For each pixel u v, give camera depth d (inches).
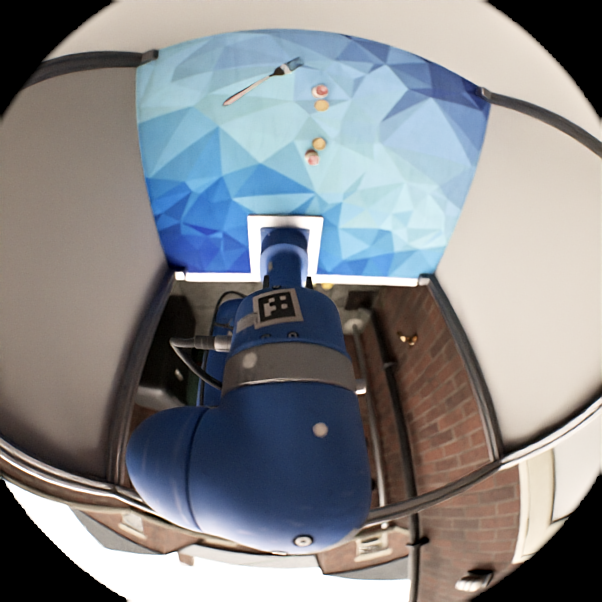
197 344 5.75
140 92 11.15
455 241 23.53
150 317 20.87
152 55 8.04
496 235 16.64
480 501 17.37
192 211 21.27
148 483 2.30
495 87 8.14
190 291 70.33
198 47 9.31
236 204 21.25
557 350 9.06
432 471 34.02
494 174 15.14
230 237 23.90
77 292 10.71
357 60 11.38
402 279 29.40
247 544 2.13
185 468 2.60
